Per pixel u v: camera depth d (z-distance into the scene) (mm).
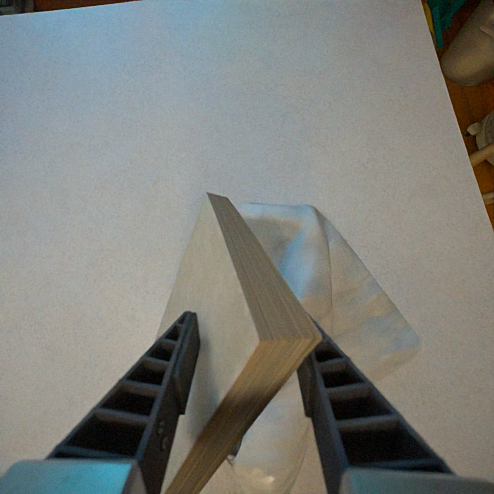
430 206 388
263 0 499
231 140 436
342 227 390
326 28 475
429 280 365
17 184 444
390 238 382
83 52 499
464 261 368
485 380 334
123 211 420
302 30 477
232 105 451
